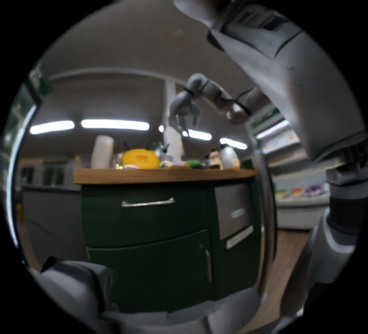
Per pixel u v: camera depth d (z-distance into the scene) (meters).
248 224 0.378
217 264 0.258
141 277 0.161
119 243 0.171
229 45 0.059
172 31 0.418
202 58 0.778
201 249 0.244
